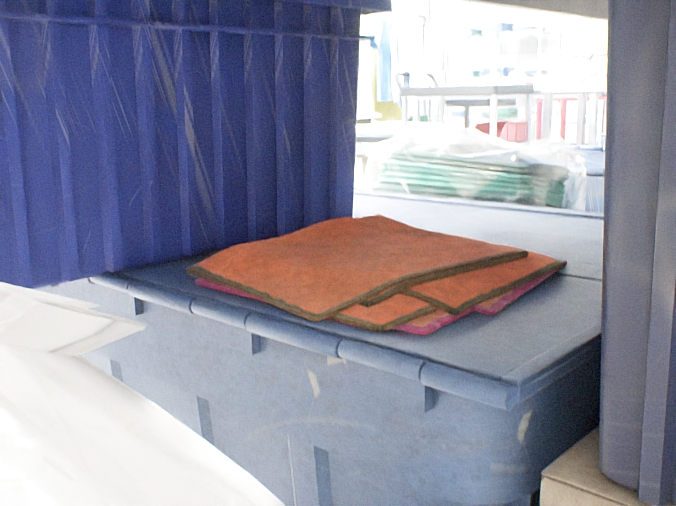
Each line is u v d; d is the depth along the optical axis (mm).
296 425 366
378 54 5877
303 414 360
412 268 398
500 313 365
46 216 421
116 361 479
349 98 593
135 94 450
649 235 234
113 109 441
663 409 237
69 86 418
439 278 389
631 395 250
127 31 439
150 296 416
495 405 270
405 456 319
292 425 368
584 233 562
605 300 252
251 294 389
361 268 401
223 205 508
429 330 337
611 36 232
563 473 275
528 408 301
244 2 498
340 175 592
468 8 7723
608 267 247
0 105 387
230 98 504
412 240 474
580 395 336
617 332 249
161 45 457
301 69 549
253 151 520
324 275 397
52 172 419
